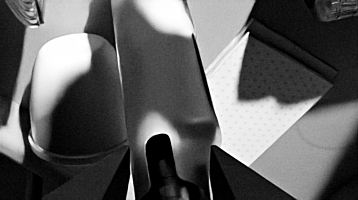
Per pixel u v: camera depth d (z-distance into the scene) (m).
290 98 0.331
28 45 0.293
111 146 0.271
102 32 0.294
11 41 0.290
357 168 0.397
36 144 0.280
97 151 0.269
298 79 0.322
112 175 0.136
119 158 0.147
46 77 0.261
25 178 1.223
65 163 0.269
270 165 0.381
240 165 0.143
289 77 0.320
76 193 0.126
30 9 0.210
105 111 0.265
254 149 0.356
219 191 0.145
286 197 0.124
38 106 0.267
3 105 0.305
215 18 0.298
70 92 0.259
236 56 0.306
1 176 1.317
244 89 0.322
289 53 0.316
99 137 0.267
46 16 0.283
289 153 0.376
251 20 0.299
